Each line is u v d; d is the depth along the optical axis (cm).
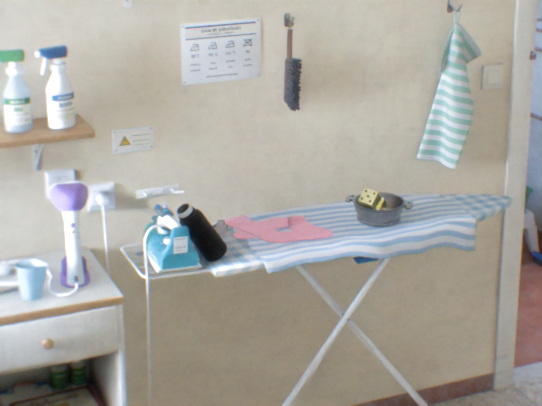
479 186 419.6
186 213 332.3
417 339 427.8
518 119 416.6
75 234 328.4
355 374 420.5
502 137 417.7
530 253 576.7
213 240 338.1
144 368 383.5
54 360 323.2
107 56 347.9
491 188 422.2
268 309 397.1
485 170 418.7
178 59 357.6
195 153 369.0
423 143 400.6
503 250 431.0
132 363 381.1
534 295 530.4
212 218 378.2
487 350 443.5
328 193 393.9
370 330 417.7
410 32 389.3
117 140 356.5
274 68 372.1
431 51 394.9
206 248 338.2
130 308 375.1
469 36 395.8
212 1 356.8
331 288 405.4
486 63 405.7
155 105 358.7
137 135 358.7
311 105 381.5
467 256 426.5
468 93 397.0
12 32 334.1
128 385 382.8
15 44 335.4
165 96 359.3
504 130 417.2
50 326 319.8
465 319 434.6
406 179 405.5
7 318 314.2
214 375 395.6
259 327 397.6
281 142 380.8
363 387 423.7
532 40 410.6
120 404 339.1
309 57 376.2
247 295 392.0
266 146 378.9
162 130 362.1
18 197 348.8
